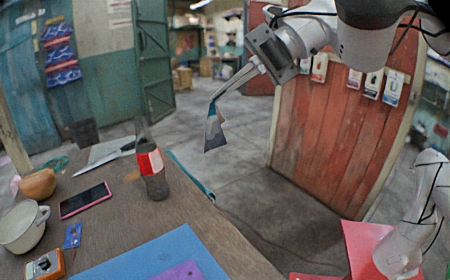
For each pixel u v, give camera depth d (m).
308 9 0.229
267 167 1.936
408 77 0.627
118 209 0.441
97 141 2.445
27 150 2.279
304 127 1.408
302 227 1.318
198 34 6.871
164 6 2.419
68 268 0.302
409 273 0.396
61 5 1.567
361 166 1.102
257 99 4.177
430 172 0.298
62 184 0.523
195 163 2.031
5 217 0.317
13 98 1.770
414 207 0.351
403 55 0.602
